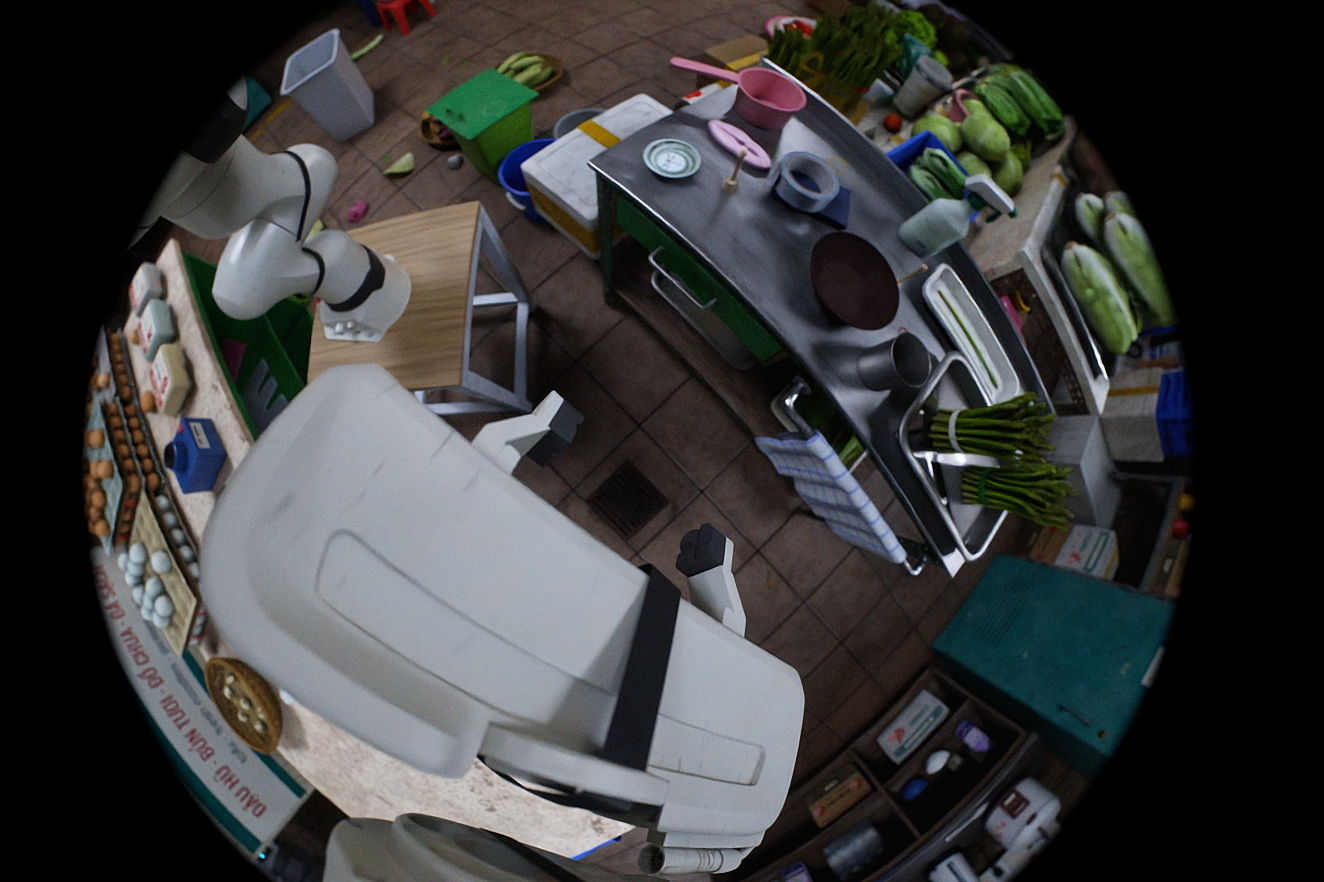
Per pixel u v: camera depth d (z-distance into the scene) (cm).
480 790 56.3
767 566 141.6
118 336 42.3
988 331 58.9
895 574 145.4
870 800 108.9
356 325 60.7
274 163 22.5
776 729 12.2
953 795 100.1
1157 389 75.8
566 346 134.3
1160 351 96.3
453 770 5.6
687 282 73.0
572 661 8.8
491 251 82.5
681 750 9.6
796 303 59.4
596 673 9.0
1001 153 56.4
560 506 136.6
